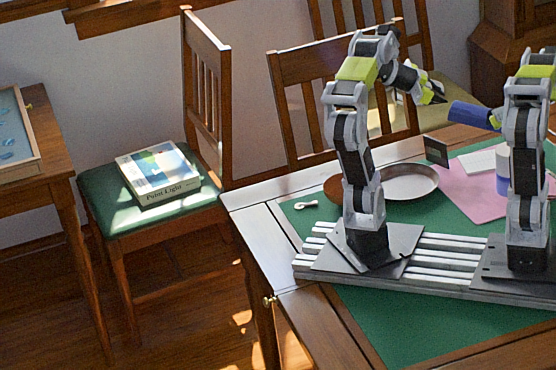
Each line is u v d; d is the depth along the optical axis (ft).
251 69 12.749
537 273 7.368
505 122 6.928
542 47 12.706
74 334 12.025
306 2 12.574
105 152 12.660
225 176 11.124
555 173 8.720
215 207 11.213
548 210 7.258
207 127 11.478
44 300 12.665
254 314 9.667
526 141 6.849
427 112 11.970
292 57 10.302
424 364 7.032
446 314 7.426
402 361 7.087
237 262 11.654
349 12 12.806
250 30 12.516
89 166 12.679
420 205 8.615
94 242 13.101
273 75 10.292
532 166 7.062
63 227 10.507
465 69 13.681
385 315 7.511
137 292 12.517
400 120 11.909
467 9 13.289
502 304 7.431
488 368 6.917
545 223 7.216
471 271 7.656
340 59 10.428
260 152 13.309
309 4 12.251
